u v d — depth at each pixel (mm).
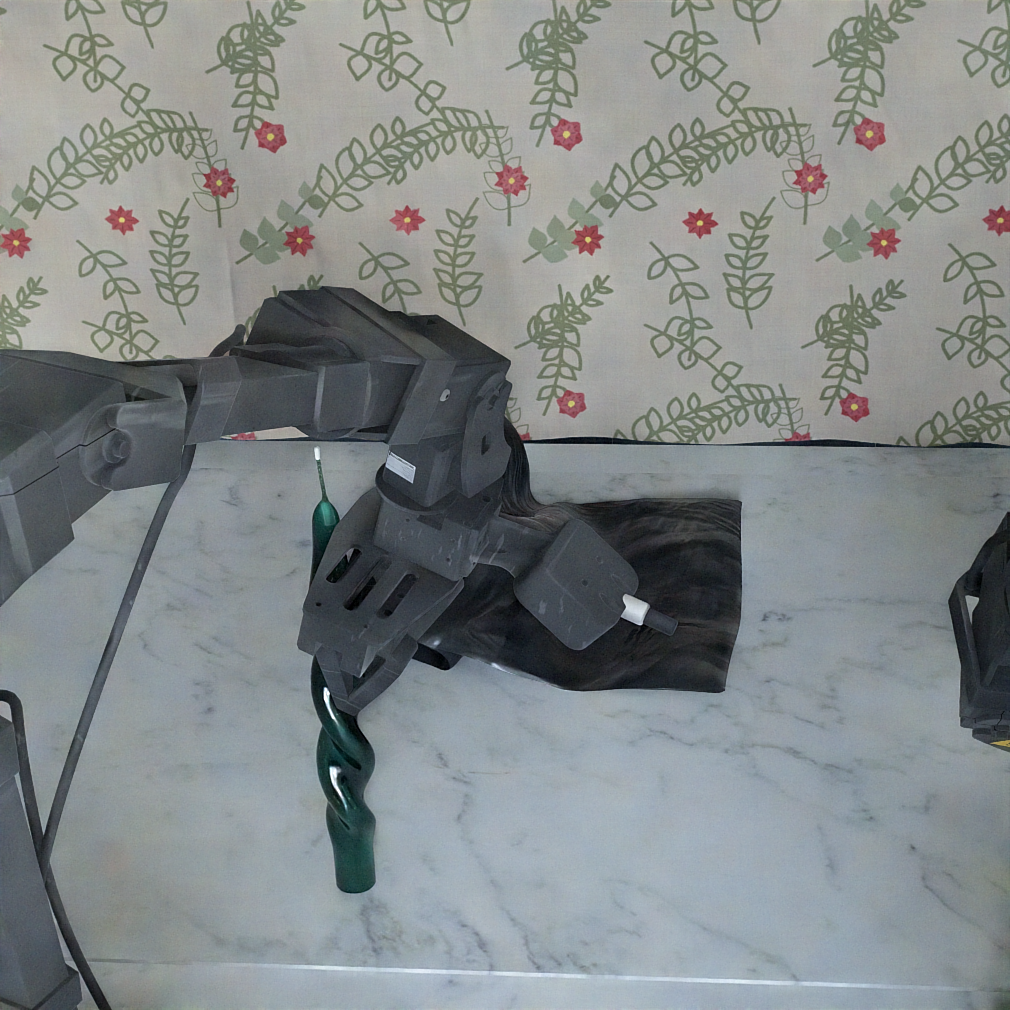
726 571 1378
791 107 1458
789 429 1579
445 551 968
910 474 1530
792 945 1069
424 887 1120
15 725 739
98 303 1577
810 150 1472
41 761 1235
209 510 1509
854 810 1168
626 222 1510
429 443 942
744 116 1459
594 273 1535
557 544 954
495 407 921
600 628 946
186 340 1585
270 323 855
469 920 1094
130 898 1119
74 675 1318
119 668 1324
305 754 1233
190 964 1074
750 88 1450
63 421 627
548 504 1501
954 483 1509
